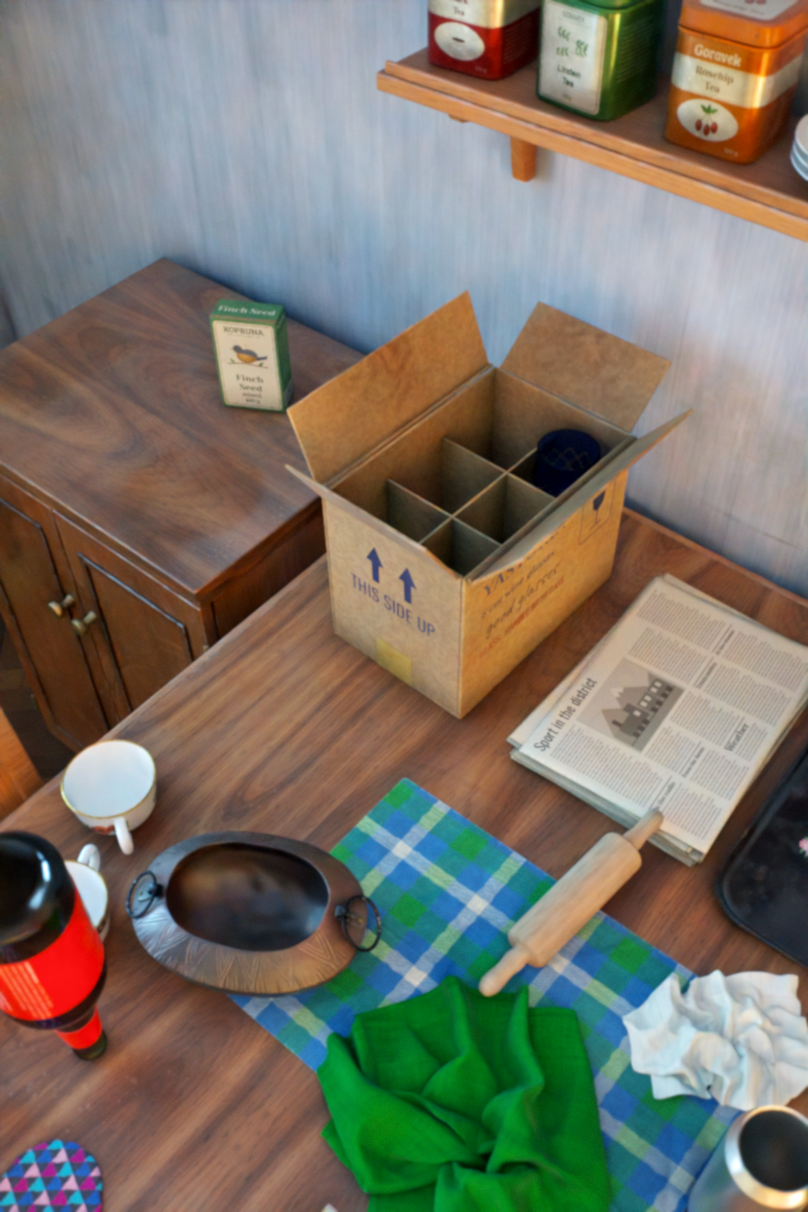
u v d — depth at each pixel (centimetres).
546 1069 94.9
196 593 128.2
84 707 183.1
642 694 118.7
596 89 98.3
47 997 80.7
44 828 111.8
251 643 127.0
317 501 138.4
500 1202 84.9
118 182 175.1
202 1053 96.8
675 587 128.5
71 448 144.8
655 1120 92.3
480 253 135.7
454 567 120.4
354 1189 89.4
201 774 115.7
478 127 125.0
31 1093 94.7
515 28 103.9
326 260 154.5
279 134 145.9
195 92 151.5
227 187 158.9
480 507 119.2
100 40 157.9
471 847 109.5
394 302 150.6
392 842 110.0
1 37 172.6
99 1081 95.3
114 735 119.1
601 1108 93.1
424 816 111.8
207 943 95.1
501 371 124.9
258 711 120.8
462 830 110.7
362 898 98.9
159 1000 100.0
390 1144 89.9
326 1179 89.9
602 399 119.5
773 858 107.7
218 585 130.7
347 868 101.8
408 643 117.7
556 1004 99.0
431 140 130.3
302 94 139.1
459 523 115.4
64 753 209.4
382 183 139.3
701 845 106.8
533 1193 87.1
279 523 135.0
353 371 112.9
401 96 107.7
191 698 122.1
